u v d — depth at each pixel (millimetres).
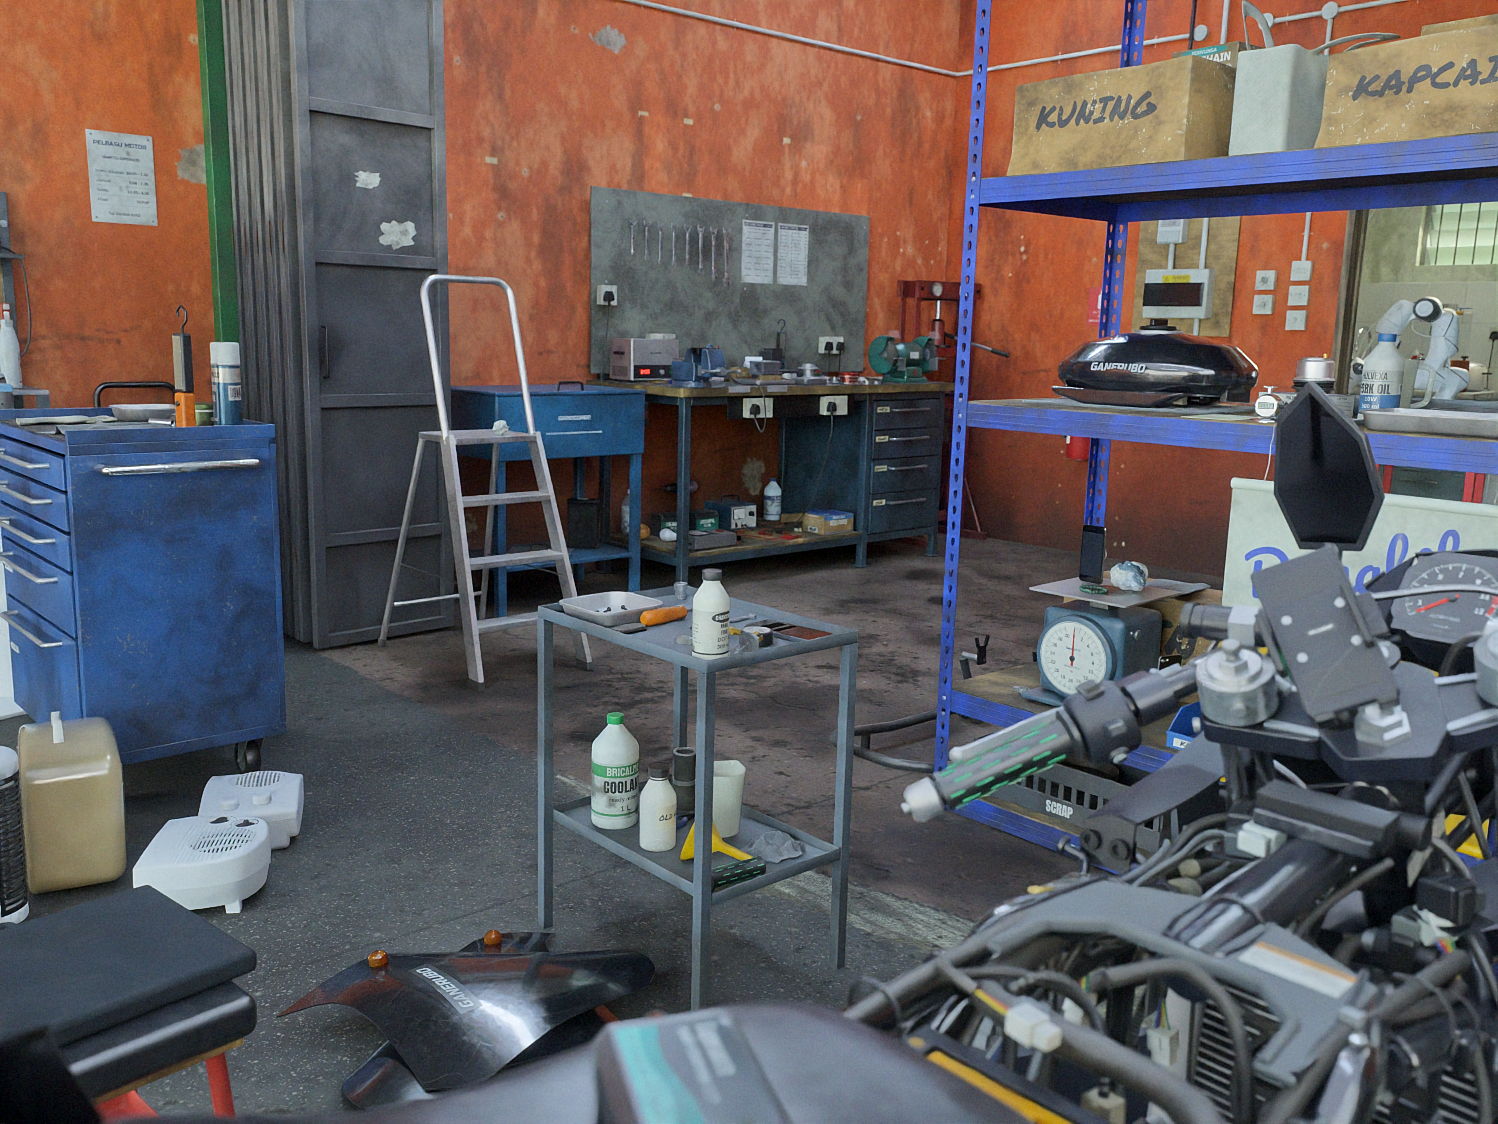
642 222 5860
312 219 4219
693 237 6067
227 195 4619
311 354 4282
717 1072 548
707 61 6021
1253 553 2462
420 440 4304
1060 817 2941
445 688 4072
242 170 4525
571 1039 2065
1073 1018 1031
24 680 3268
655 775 2301
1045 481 6991
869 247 6922
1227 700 1033
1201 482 6309
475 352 5443
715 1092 533
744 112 6213
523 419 4970
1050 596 5725
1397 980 941
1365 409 2374
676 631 2288
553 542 4355
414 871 2727
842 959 2358
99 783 2554
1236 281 6077
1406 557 2255
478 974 2130
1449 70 2195
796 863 2237
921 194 7131
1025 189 2793
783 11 6280
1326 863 912
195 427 2944
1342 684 967
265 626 3123
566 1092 590
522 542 5741
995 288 7113
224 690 3080
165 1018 1446
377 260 4407
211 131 4552
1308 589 1002
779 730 3732
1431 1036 799
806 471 6580
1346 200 2876
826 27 6481
